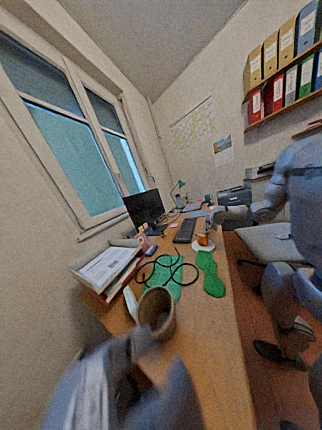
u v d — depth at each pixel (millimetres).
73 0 782
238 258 1156
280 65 1017
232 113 1480
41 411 460
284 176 271
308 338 371
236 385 171
